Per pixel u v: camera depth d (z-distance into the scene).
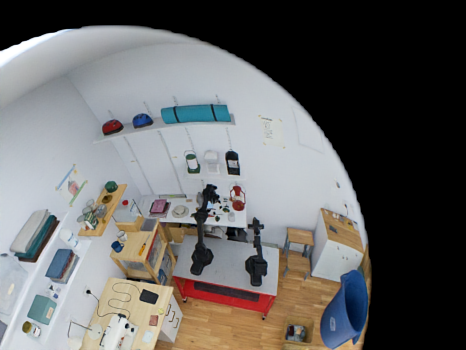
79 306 1.874
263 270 1.261
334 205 1.063
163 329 1.844
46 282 1.538
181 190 2.149
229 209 1.838
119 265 2.218
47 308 1.354
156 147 1.762
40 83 0.864
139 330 1.747
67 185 1.540
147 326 1.733
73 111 1.382
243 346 1.908
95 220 1.636
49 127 1.254
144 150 1.850
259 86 0.635
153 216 2.195
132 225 2.018
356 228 0.831
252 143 1.231
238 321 2.057
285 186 1.394
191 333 2.251
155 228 2.016
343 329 0.910
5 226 1.187
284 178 1.327
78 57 0.504
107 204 1.747
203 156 1.635
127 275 2.378
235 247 1.793
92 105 1.485
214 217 1.877
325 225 1.175
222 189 1.887
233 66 0.580
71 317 1.755
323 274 1.531
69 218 1.627
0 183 1.085
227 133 1.273
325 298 1.548
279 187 1.453
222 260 1.801
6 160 1.070
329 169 0.793
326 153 0.668
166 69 0.919
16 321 1.351
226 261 1.778
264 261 1.265
